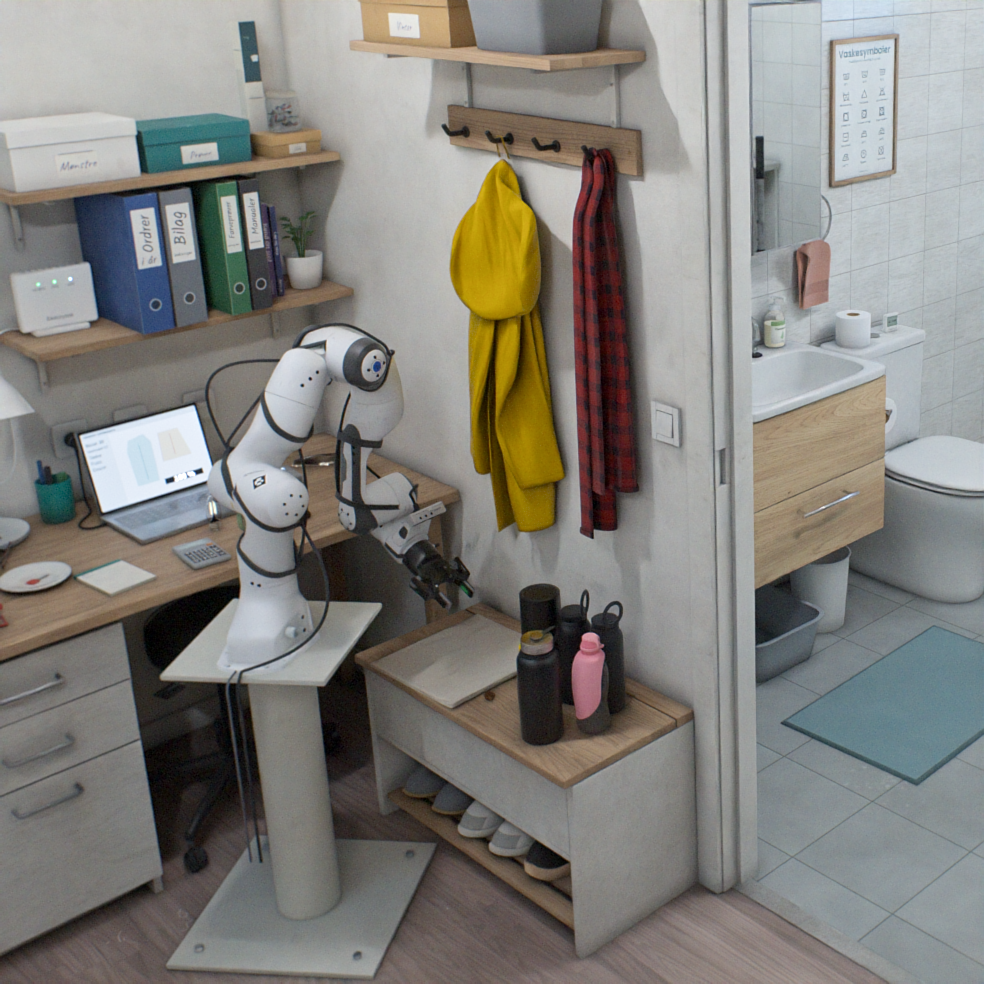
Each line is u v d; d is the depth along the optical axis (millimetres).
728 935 3113
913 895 3235
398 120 3420
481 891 3259
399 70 3369
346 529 3172
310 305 3919
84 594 3053
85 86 3364
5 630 2901
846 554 4453
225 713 3510
